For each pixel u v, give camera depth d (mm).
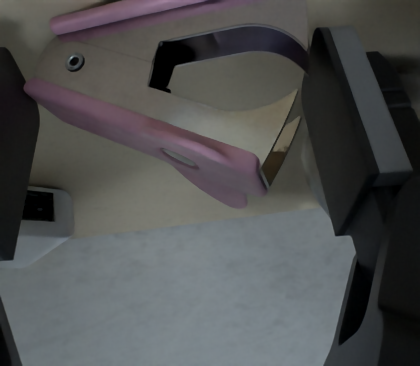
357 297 71
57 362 225
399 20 117
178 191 207
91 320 236
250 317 253
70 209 177
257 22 82
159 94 81
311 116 91
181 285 253
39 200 174
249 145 73
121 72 85
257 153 72
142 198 207
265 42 90
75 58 90
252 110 75
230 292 257
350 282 73
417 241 55
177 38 86
